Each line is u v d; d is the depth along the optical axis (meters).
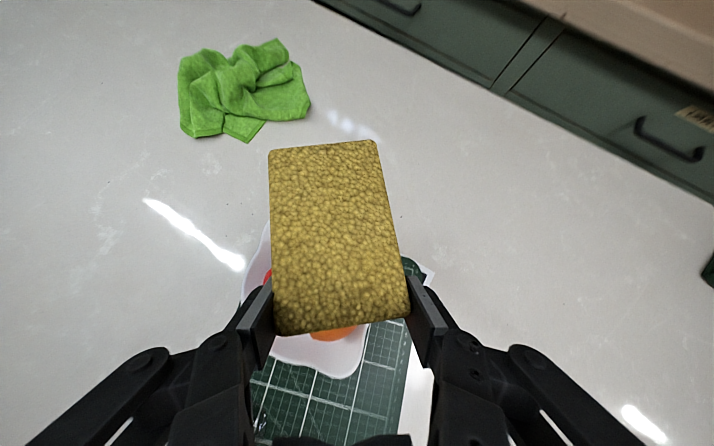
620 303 0.261
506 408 0.060
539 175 0.303
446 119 0.321
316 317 0.085
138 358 0.056
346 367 0.195
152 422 0.056
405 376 0.227
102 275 0.243
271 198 0.101
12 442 0.201
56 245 0.249
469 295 0.255
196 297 0.241
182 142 0.290
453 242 0.272
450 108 0.326
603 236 0.283
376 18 0.510
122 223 0.259
